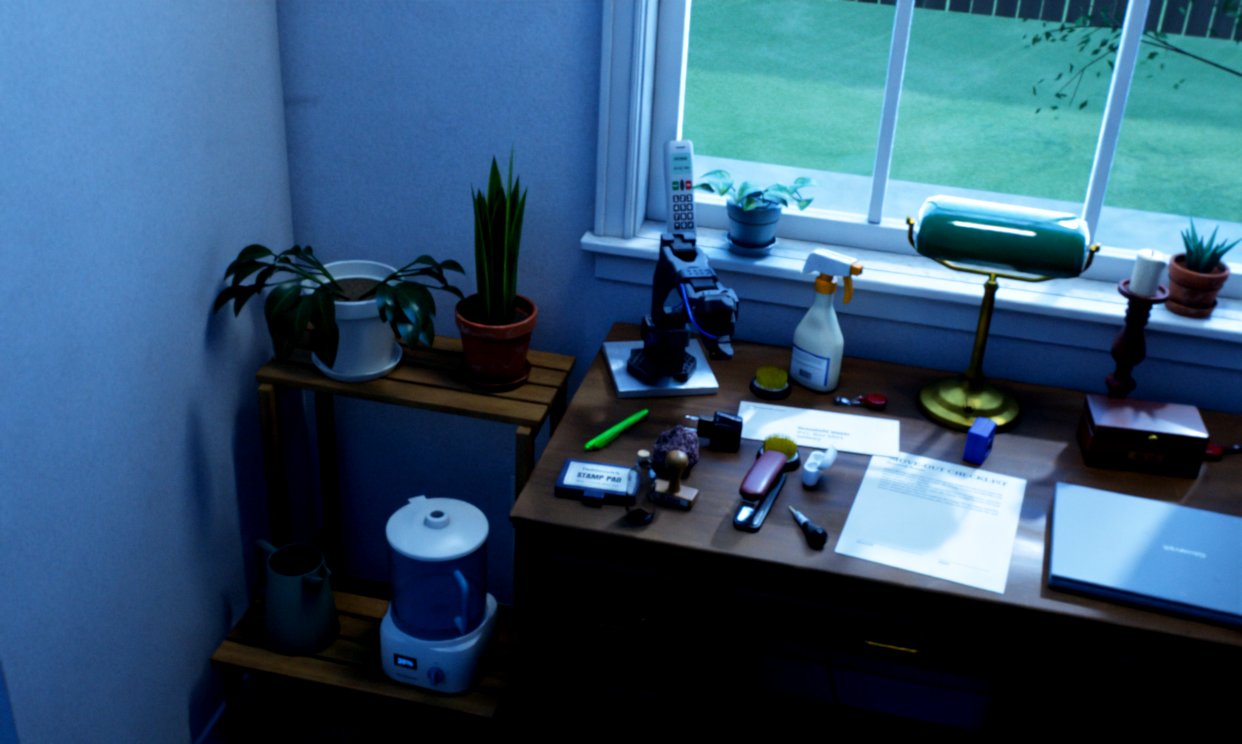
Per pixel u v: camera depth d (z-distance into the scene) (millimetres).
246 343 2306
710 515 1836
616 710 1950
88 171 1787
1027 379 2228
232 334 2252
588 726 1967
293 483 2585
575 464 1899
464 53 2193
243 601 2447
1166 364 2162
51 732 1901
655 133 2261
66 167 1739
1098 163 2123
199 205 2082
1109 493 1889
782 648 2596
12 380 1696
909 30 2107
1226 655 1666
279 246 2374
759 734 2538
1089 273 2201
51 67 1678
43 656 1853
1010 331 2183
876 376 2200
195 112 2029
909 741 2549
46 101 1679
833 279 2082
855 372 2208
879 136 2184
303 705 2552
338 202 2373
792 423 2054
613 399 2095
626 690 1932
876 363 2239
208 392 2201
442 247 2366
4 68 1592
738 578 1801
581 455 1951
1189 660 1700
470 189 2303
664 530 1801
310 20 2229
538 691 1975
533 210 2293
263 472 2448
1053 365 2207
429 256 2243
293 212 2403
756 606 1809
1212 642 1658
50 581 1843
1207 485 1962
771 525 1823
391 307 2063
